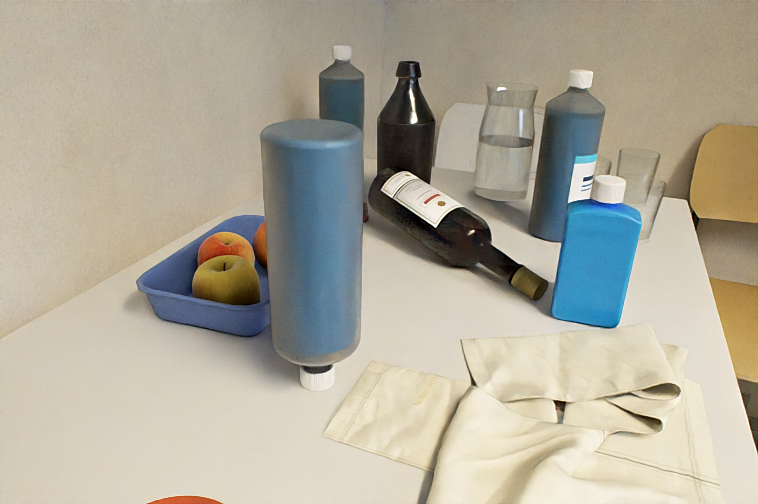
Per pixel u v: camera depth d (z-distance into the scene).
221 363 0.621
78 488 0.466
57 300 0.754
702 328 0.710
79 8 0.710
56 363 0.613
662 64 1.436
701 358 0.653
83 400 0.561
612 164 1.564
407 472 0.490
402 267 0.839
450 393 0.582
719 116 1.436
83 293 0.747
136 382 0.588
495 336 0.682
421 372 0.613
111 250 0.826
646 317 0.730
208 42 0.945
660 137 1.499
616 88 1.492
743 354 1.177
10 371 0.599
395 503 0.461
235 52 1.017
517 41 1.531
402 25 1.618
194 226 0.993
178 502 0.316
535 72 1.545
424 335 0.680
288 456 0.503
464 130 1.570
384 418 0.547
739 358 1.164
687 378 0.619
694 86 1.430
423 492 0.472
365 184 1.171
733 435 0.542
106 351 0.635
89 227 0.782
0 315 0.682
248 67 1.061
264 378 0.599
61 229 0.741
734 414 0.568
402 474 0.488
